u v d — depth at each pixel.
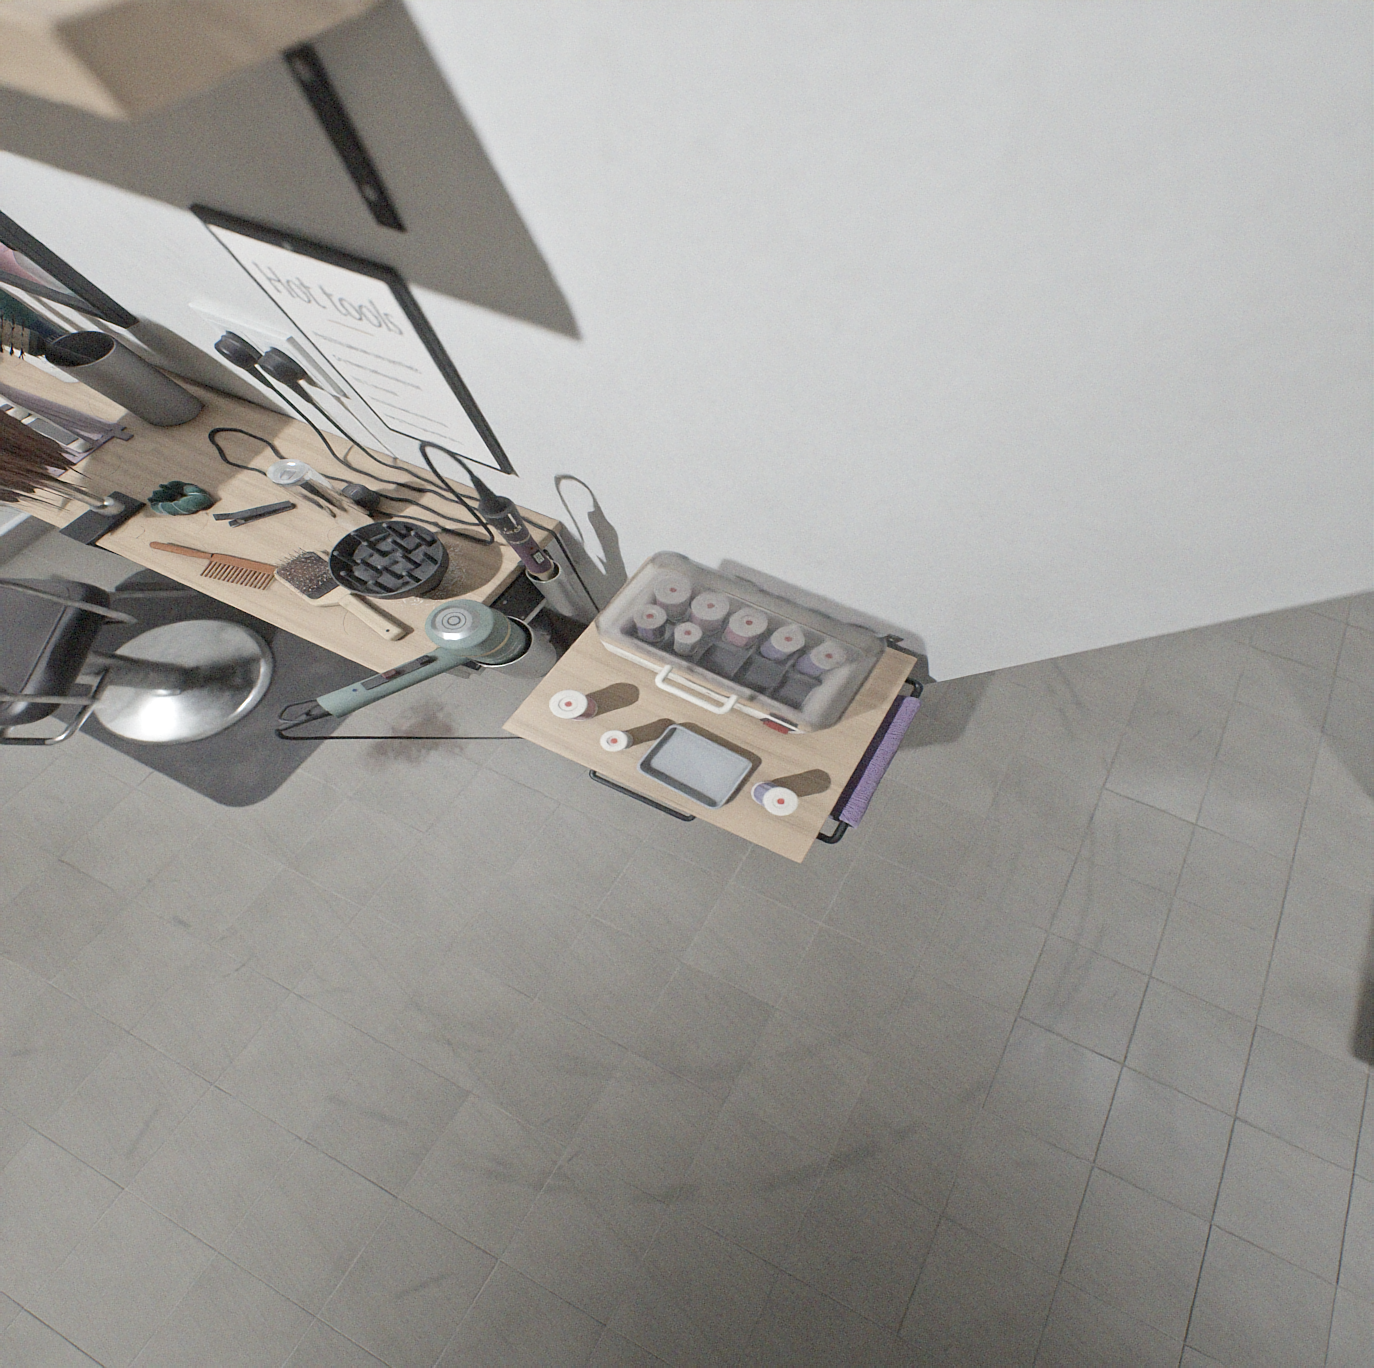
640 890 1.194
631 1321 0.928
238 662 1.347
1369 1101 1.069
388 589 0.539
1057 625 0.397
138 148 0.312
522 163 0.219
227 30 0.154
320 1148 1.010
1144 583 0.310
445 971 1.126
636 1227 0.975
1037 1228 0.985
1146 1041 1.101
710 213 0.206
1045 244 0.170
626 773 0.479
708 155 0.187
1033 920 1.185
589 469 0.478
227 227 0.338
